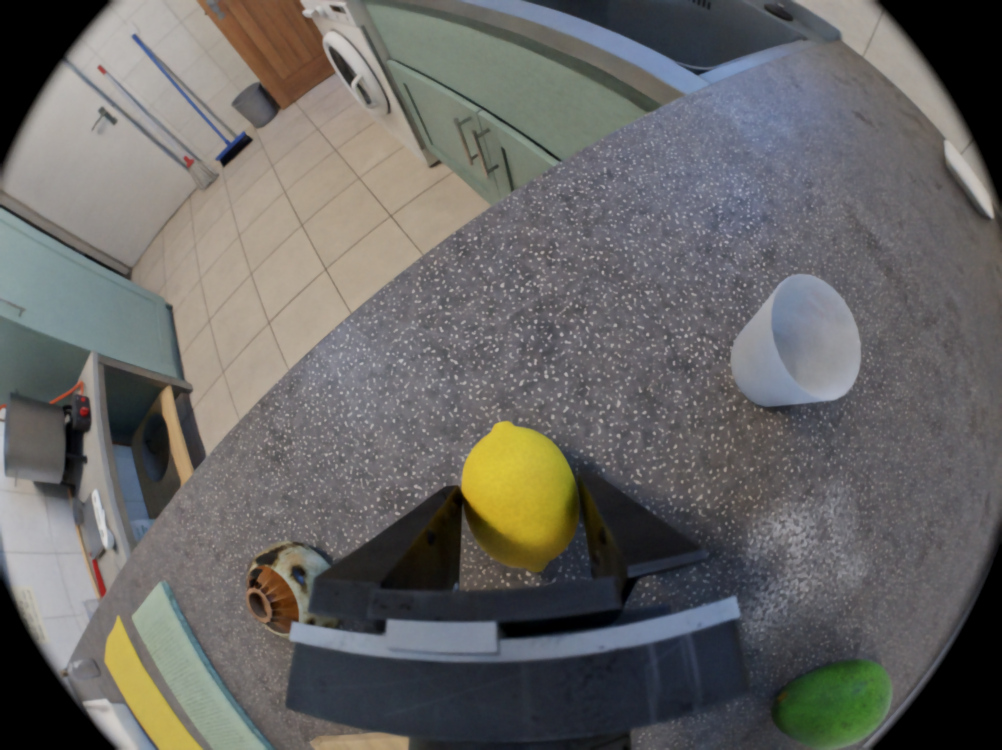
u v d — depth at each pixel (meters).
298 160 1.613
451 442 0.210
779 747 0.108
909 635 0.099
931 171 0.172
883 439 0.154
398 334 0.232
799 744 0.102
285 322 1.354
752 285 0.198
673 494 0.182
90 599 0.574
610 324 0.210
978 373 0.127
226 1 0.897
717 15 0.388
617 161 0.235
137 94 1.044
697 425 0.188
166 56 1.001
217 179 1.795
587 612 0.060
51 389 0.731
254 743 0.164
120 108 1.012
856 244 0.186
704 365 0.194
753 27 0.349
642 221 0.221
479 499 0.151
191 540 0.229
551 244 0.227
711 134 0.228
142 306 1.293
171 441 1.173
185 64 1.154
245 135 1.728
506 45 0.456
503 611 0.063
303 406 0.234
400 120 1.165
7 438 0.449
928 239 0.166
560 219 0.231
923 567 0.115
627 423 0.196
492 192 1.059
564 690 0.051
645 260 0.214
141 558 0.238
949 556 0.104
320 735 0.172
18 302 0.483
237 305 1.443
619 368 0.203
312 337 1.310
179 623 0.203
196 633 0.209
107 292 1.052
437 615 0.063
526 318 0.219
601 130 0.468
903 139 0.188
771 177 0.211
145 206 1.608
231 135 1.855
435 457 0.210
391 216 1.374
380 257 1.332
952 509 0.115
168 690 0.197
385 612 0.064
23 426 0.461
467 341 0.222
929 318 0.157
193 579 0.221
